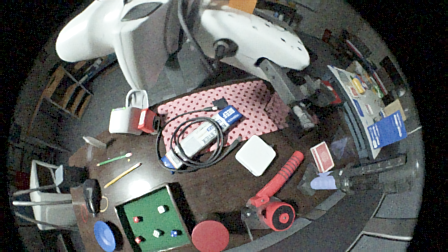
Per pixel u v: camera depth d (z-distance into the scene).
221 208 0.328
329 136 0.364
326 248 0.144
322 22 1.082
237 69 1.344
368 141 0.311
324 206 0.303
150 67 0.066
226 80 1.308
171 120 0.357
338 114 0.384
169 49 0.085
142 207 0.320
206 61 0.060
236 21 0.052
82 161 0.346
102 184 0.334
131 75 0.062
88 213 0.314
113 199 0.327
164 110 0.367
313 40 1.717
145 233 0.308
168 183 0.309
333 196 0.322
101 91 1.336
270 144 0.355
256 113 0.366
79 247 0.943
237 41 0.067
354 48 0.659
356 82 0.338
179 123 0.359
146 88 0.083
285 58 0.071
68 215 0.586
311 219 0.283
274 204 0.298
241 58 0.084
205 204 0.329
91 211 0.293
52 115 1.073
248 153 0.320
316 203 0.327
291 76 0.096
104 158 0.348
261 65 0.086
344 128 0.373
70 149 1.186
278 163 0.347
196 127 0.357
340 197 0.284
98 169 0.341
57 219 0.439
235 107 0.368
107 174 0.339
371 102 0.360
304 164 0.347
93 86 1.376
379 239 0.054
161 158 0.327
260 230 0.318
